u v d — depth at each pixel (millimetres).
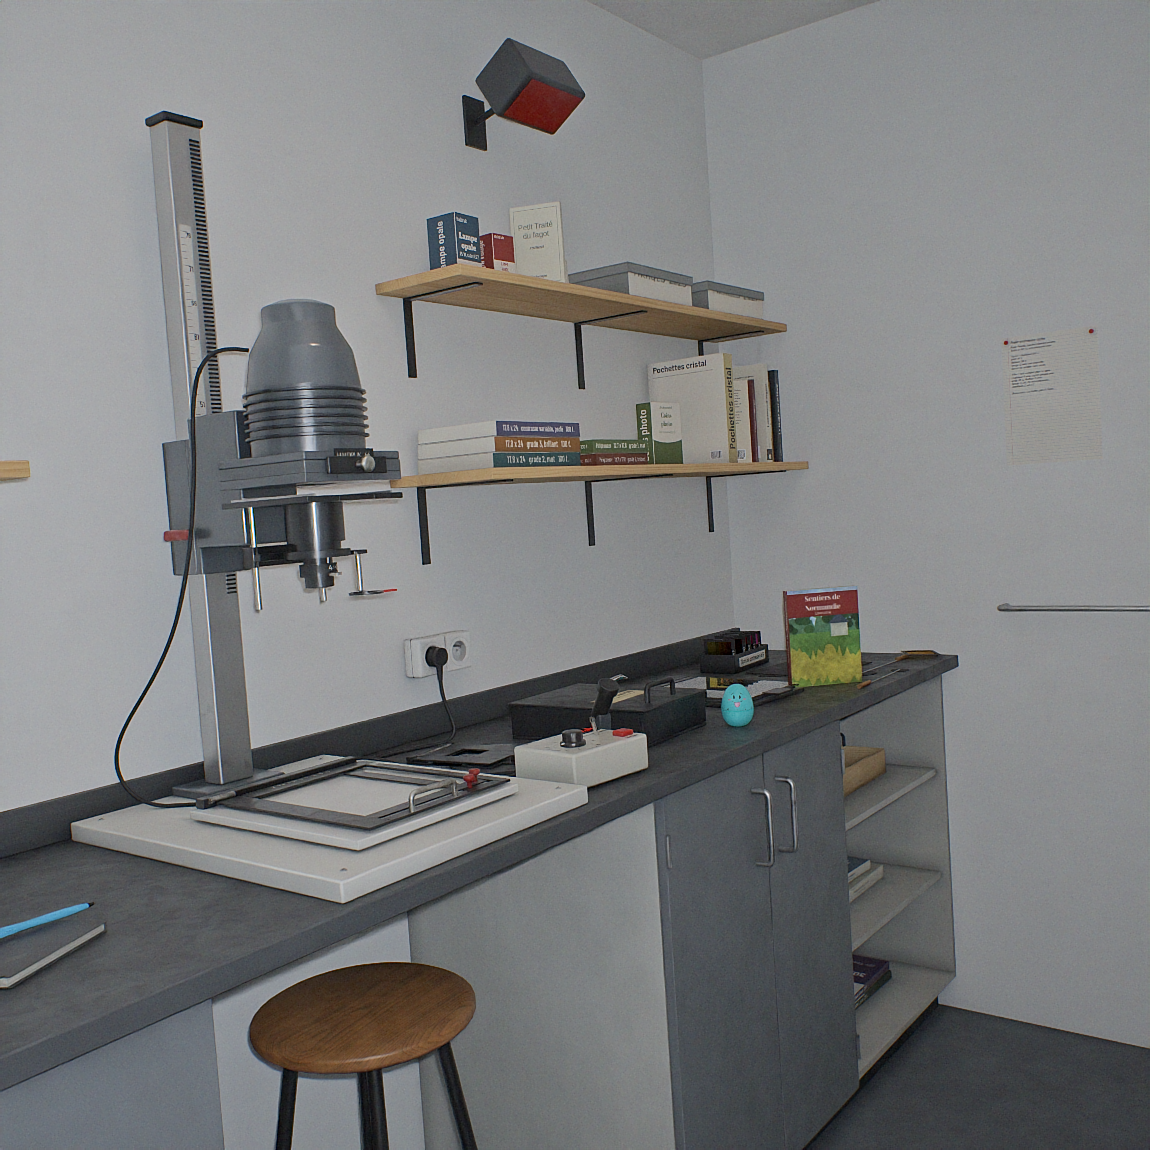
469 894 2066
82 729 1670
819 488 3000
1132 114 2485
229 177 1889
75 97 1679
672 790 1778
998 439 2714
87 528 1682
